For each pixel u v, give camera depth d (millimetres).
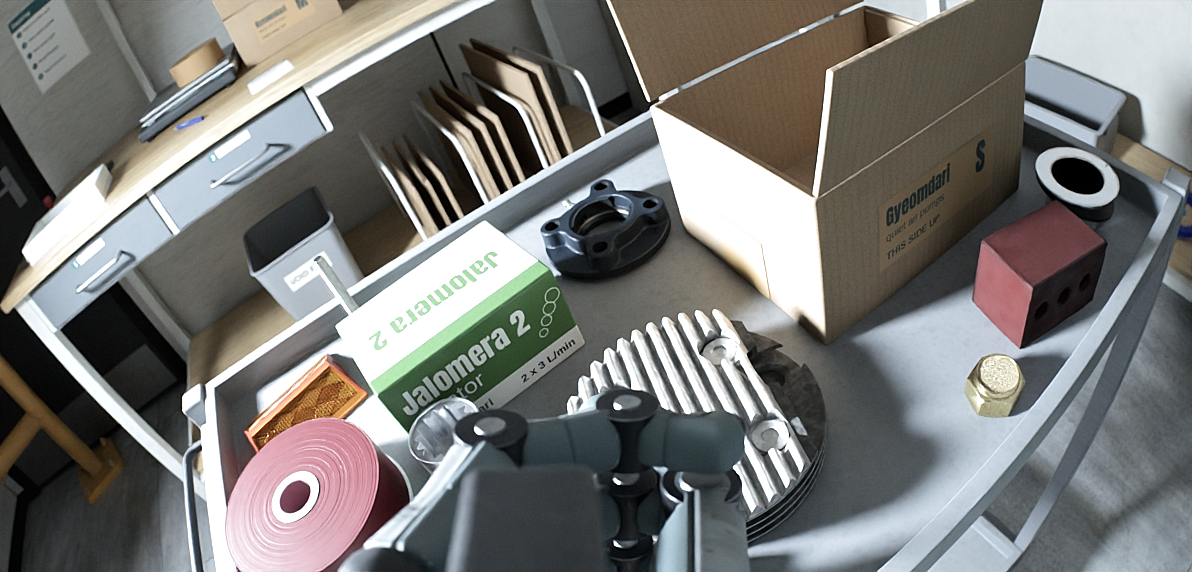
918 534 251
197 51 1367
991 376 299
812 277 350
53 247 1070
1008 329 326
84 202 1092
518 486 65
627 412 131
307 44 1350
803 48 456
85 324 1801
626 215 523
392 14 1240
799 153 508
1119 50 1193
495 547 56
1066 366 275
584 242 486
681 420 129
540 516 60
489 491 64
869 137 292
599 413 131
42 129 1453
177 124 1324
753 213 377
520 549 56
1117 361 445
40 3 1269
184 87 1375
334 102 1949
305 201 1834
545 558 55
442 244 556
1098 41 1249
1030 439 258
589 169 592
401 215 2093
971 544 781
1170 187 320
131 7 1458
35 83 1376
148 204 1130
